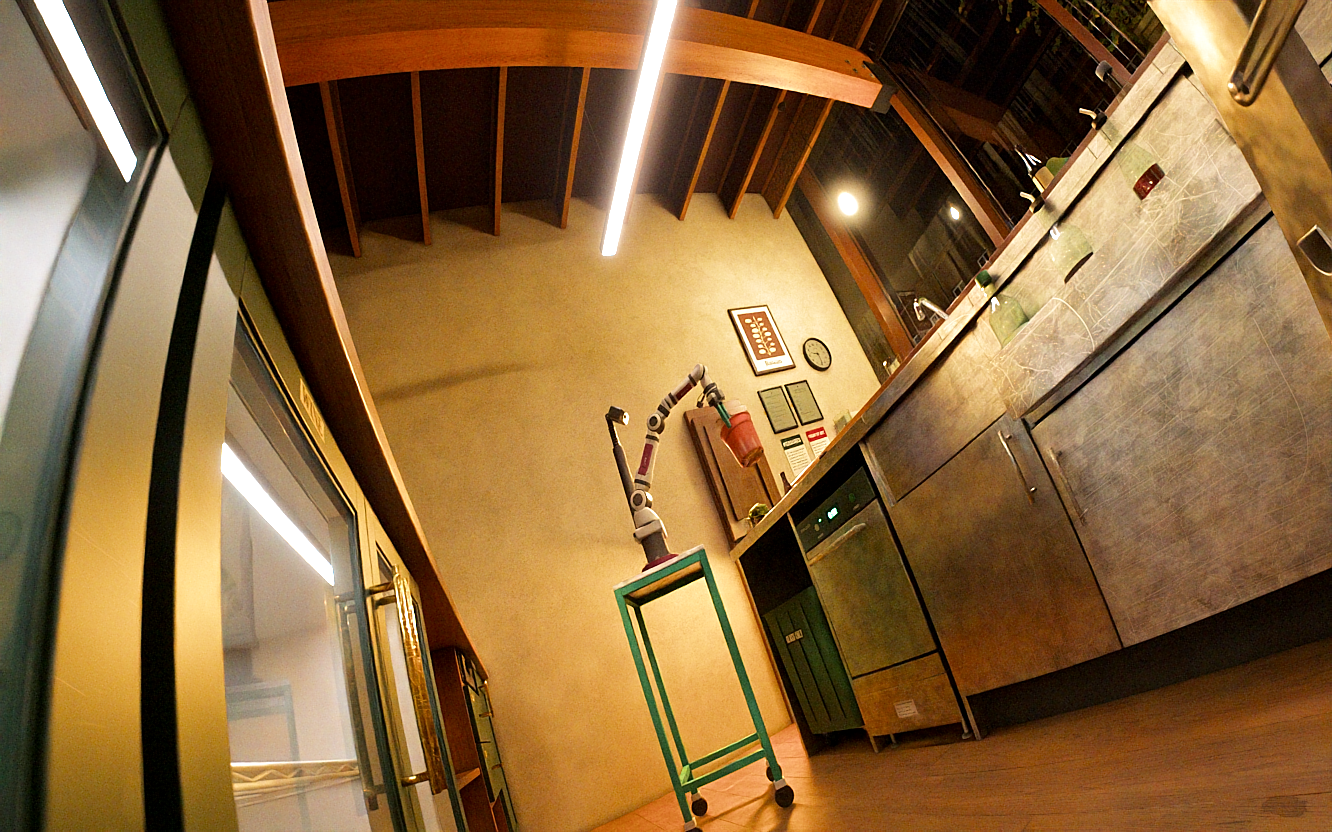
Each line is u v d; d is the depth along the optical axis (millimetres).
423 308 3449
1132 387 735
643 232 4469
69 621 95
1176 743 571
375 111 3001
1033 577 981
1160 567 704
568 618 2824
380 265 3499
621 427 3504
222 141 238
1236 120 249
